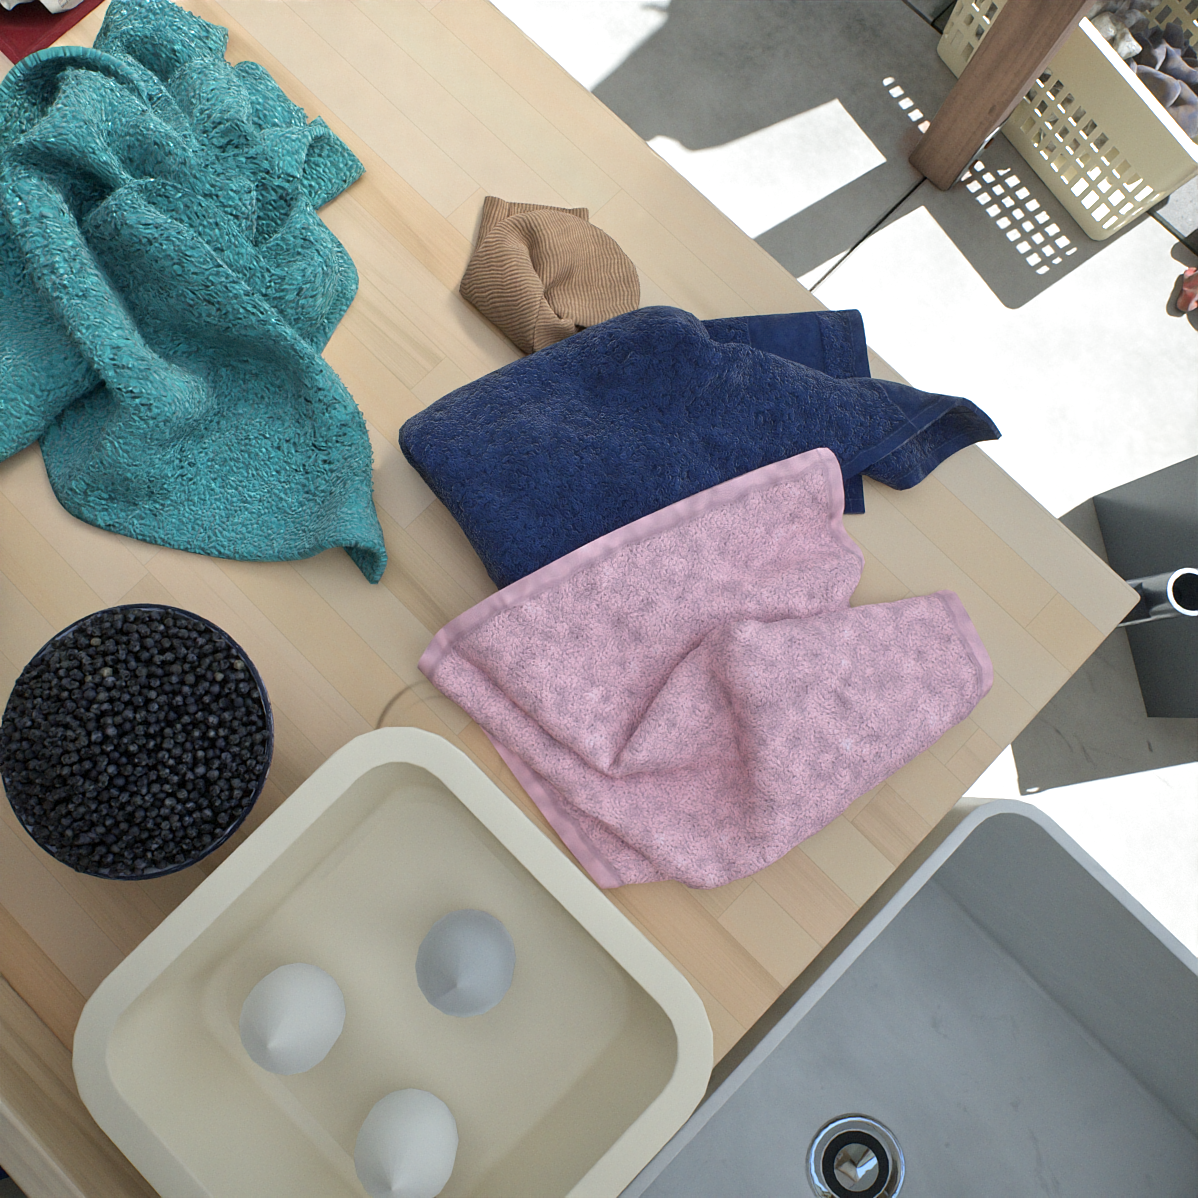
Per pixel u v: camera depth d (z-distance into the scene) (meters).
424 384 0.467
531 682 0.409
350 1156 0.412
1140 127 1.260
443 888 0.429
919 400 0.440
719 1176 0.742
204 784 0.375
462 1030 0.420
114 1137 0.352
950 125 1.359
